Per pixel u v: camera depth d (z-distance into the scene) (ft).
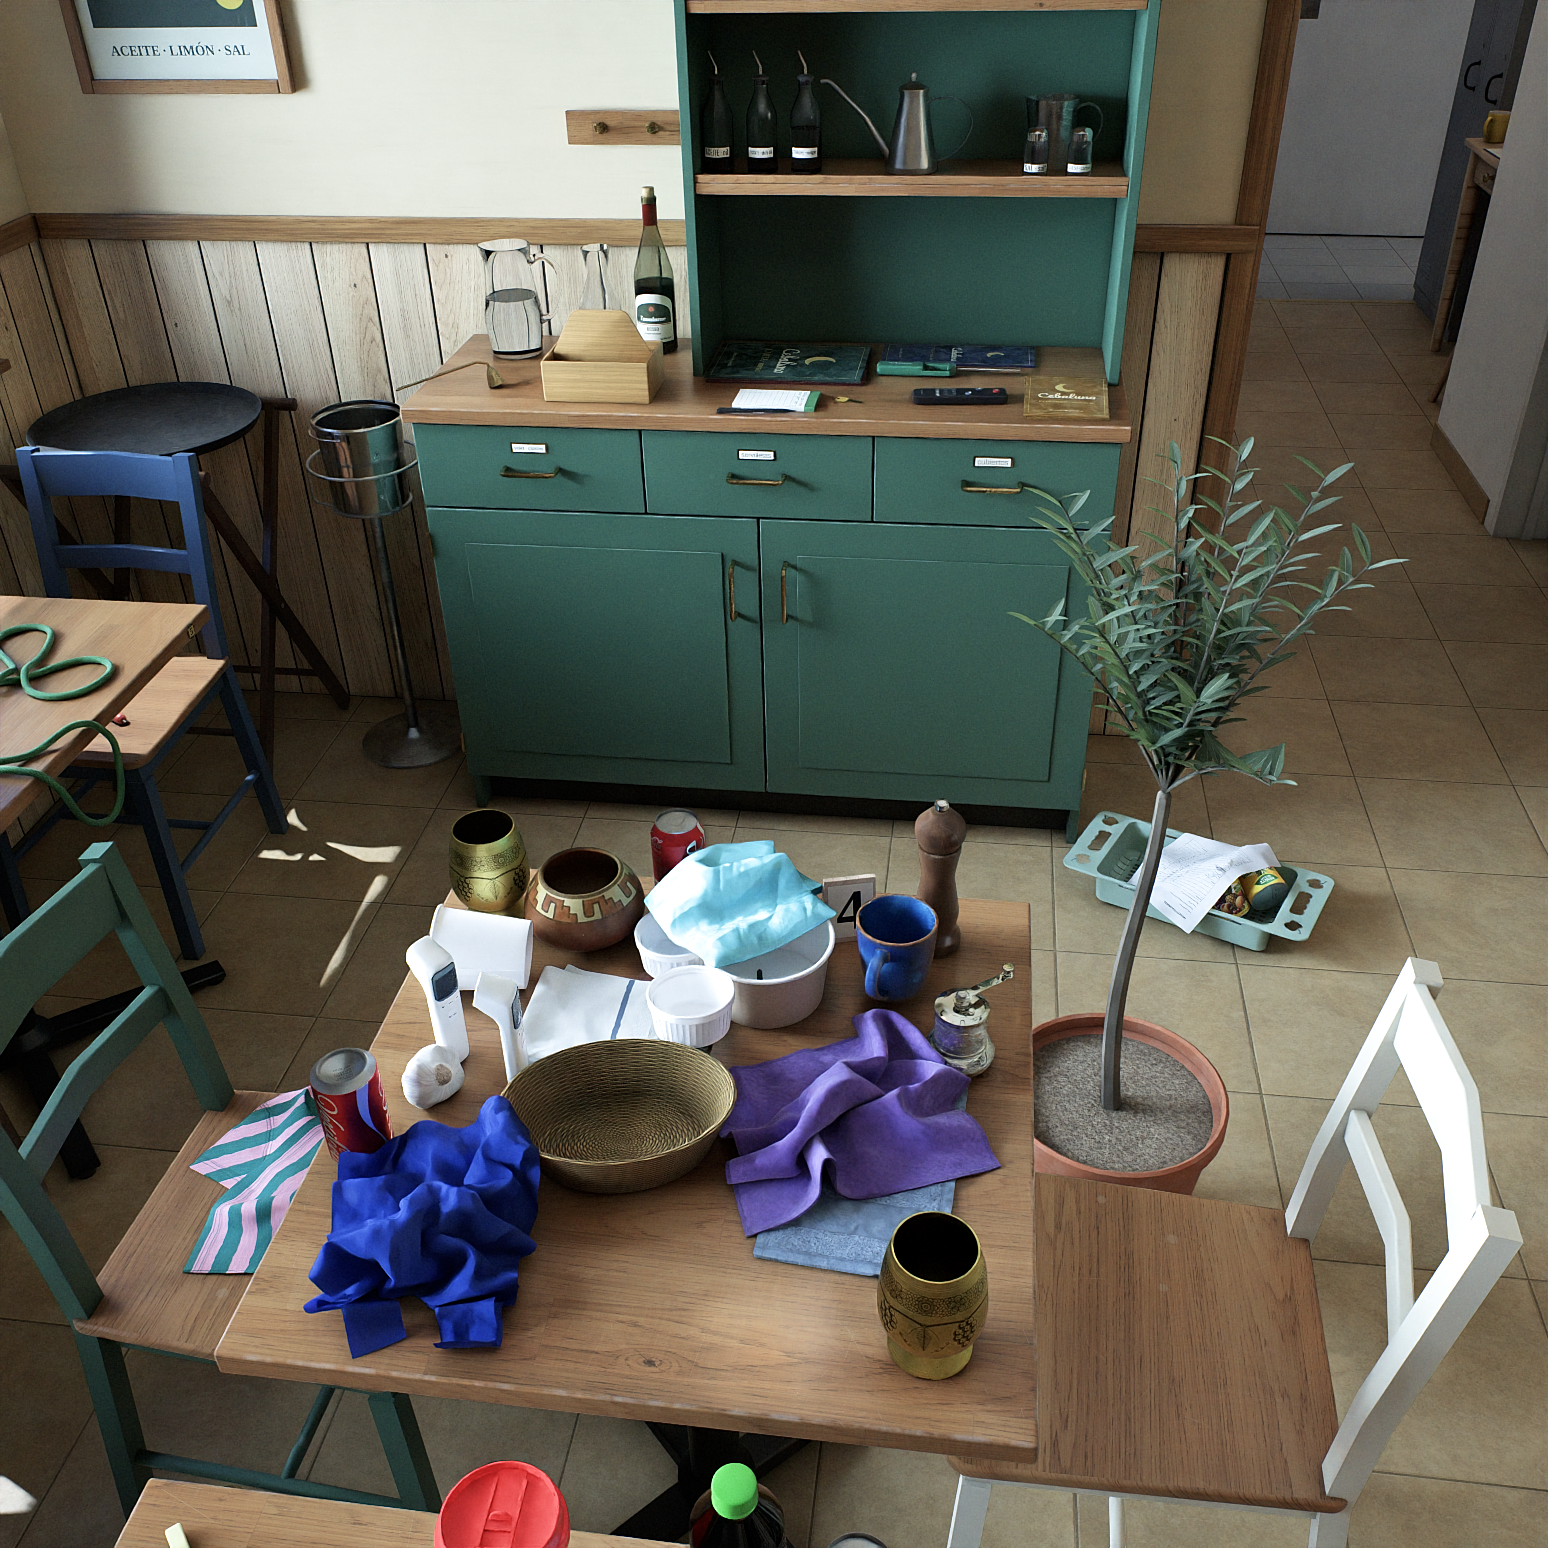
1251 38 8.529
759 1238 4.394
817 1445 6.450
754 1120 4.783
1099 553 8.810
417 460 10.064
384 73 9.285
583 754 10.132
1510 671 11.914
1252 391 17.559
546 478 8.895
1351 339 19.119
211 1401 6.694
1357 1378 6.664
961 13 8.567
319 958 9.262
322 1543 3.664
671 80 9.079
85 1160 7.795
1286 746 11.058
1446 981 8.854
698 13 8.434
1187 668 5.423
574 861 5.701
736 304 9.686
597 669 9.734
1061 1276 5.379
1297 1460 4.767
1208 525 10.155
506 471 9.040
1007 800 9.879
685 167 8.535
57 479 9.103
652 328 9.490
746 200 9.312
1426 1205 7.465
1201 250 9.152
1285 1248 5.459
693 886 5.321
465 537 9.333
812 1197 4.454
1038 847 10.069
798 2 7.996
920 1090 4.725
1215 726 5.685
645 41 8.977
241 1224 5.609
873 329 9.655
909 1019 5.186
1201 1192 7.565
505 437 8.916
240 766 11.147
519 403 8.877
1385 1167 4.890
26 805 6.563
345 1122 4.495
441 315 10.111
